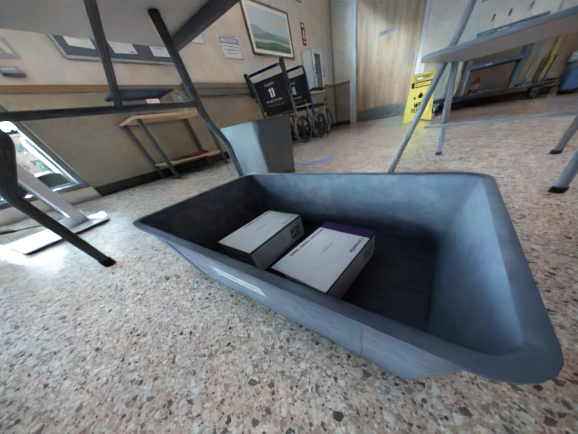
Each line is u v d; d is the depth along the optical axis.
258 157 1.005
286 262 0.314
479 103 2.934
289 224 0.439
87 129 1.441
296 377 0.231
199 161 2.152
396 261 0.365
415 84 2.125
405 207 0.362
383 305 0.290
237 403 0.219
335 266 0.286
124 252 0.608
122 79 1.513
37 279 0.554
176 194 1.184
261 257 0.389
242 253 0.379
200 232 0.466
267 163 1.006
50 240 0.798
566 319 0.235
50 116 0.372
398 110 3.544
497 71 2.646
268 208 0.600
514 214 0.432
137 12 0.443
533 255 0.326
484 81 2.766
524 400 0.183
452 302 0.196
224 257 0.201
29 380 0.288
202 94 1.963
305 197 0.485
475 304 0.150
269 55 2.464
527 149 0.789
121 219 0.926
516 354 0.089
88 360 0.300
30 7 0.372
